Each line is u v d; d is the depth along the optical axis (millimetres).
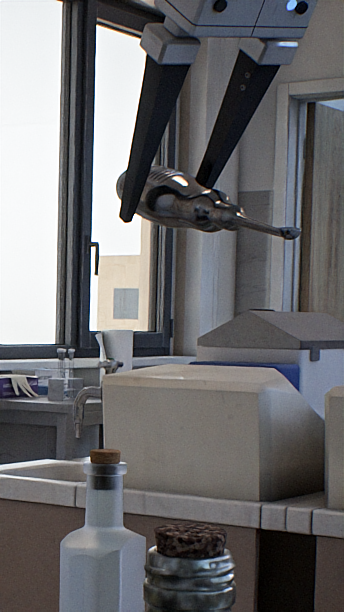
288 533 2180
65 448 4199
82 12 5128
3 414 4347
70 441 4216
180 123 5743
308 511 1867
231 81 657
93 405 4266
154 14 5534
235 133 667
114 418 2067
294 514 1879
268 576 2205
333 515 1845
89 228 5213
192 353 5763
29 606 2166
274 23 615
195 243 5729
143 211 678
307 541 2161
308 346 2403
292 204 5840
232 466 1956
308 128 5883
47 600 2144
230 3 596
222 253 5854
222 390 1950
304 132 6414
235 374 2048
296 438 1994
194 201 630
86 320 5235
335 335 2532
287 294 5854
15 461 4761
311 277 5929
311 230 5900
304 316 2578
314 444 2045
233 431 1948
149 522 2024
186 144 5731
